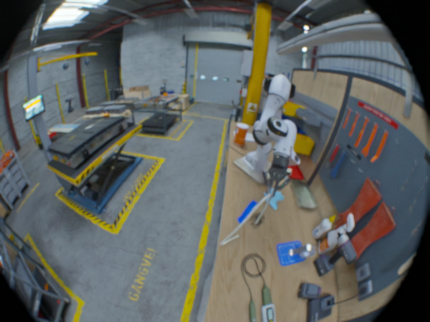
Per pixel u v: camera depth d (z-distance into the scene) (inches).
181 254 52.28
